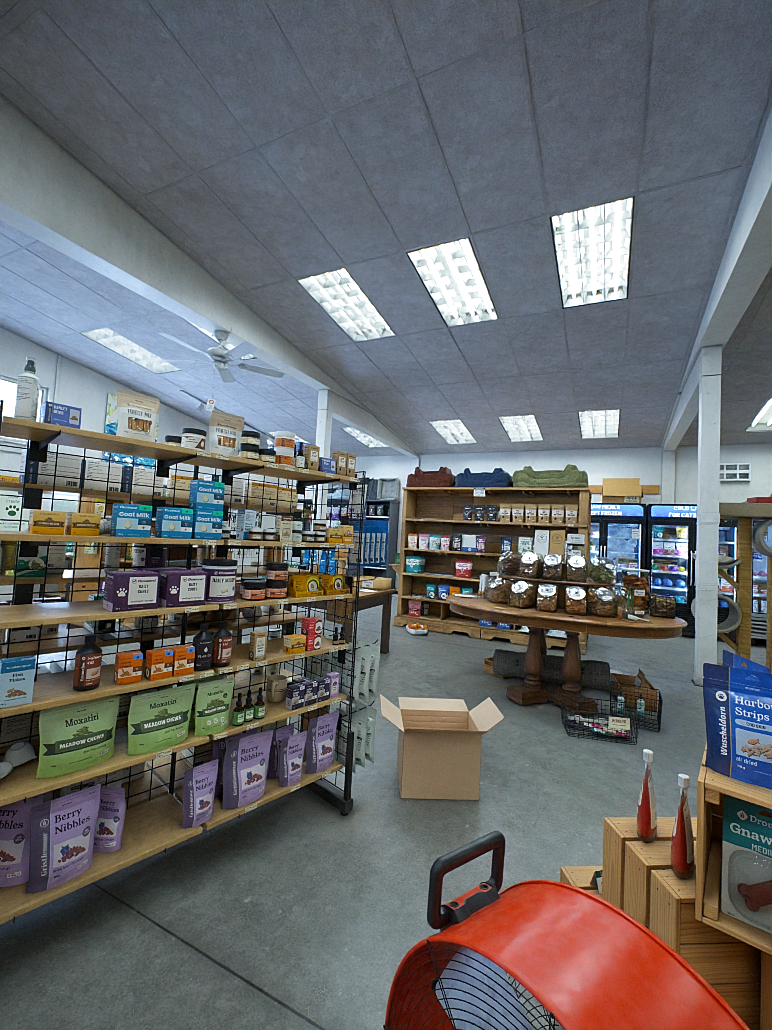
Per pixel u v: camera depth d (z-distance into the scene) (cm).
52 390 679.9
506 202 339.4
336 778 241.0
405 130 294.6
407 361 591.1
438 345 544.8
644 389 594.7
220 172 341.2
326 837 194.1
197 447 162.1
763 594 655.1
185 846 184.1
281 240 403.4
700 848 93.3
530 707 360.0
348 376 652.9
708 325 417.6
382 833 198.7
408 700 268.4
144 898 157.6
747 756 94.3
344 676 224.7
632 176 308.5
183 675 158.2
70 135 324.6
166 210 383.8
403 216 362.5
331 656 244.3
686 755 290.3
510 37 240.0
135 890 160.8
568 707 353.2
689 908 98.5
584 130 282.4
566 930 67.2
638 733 320.8
